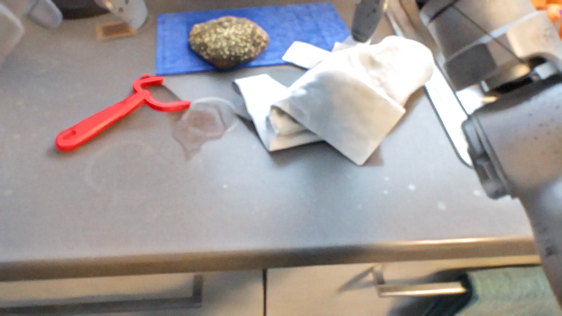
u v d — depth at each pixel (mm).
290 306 527
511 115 229
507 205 403
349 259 380
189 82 531
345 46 502
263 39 564
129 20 296
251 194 405
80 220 379
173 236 369
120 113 457
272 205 396
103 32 606
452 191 413
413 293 430
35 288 437
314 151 448
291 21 641
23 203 390
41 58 561
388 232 377
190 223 379
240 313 534
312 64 558
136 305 412
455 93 530
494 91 539
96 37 602
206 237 369
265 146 449
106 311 411
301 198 403
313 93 426
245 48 540
